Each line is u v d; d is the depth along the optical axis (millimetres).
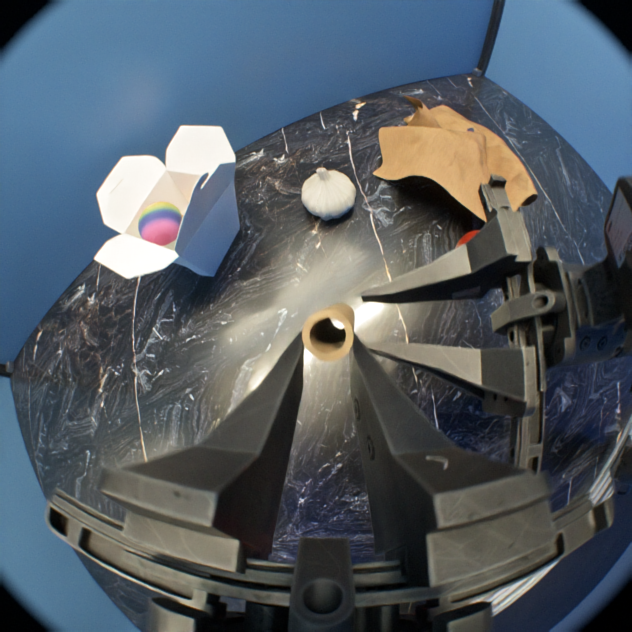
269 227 333
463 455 51
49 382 308
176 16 136
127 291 330
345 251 315
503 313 118
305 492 251
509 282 123
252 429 65
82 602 131
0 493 149
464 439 250
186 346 302
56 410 295
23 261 241
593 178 326
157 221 242
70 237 290
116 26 102
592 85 177
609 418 220
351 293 302
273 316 303
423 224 317
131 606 193
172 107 249
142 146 269
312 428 269
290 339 295
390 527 57
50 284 313
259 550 57
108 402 292
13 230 196
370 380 81
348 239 319
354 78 352
